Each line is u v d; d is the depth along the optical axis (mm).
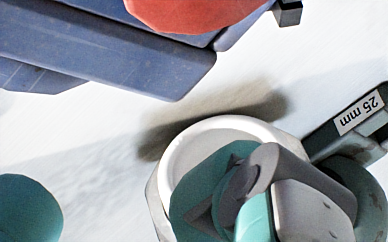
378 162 604
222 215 244
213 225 261
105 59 278
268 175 235
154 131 524
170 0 228
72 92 484
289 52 505
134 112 508
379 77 541
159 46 280
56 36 266
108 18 268
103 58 277
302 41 502
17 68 276
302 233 214
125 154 532
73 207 555
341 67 526
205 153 522
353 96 548
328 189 240
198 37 282
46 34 265
